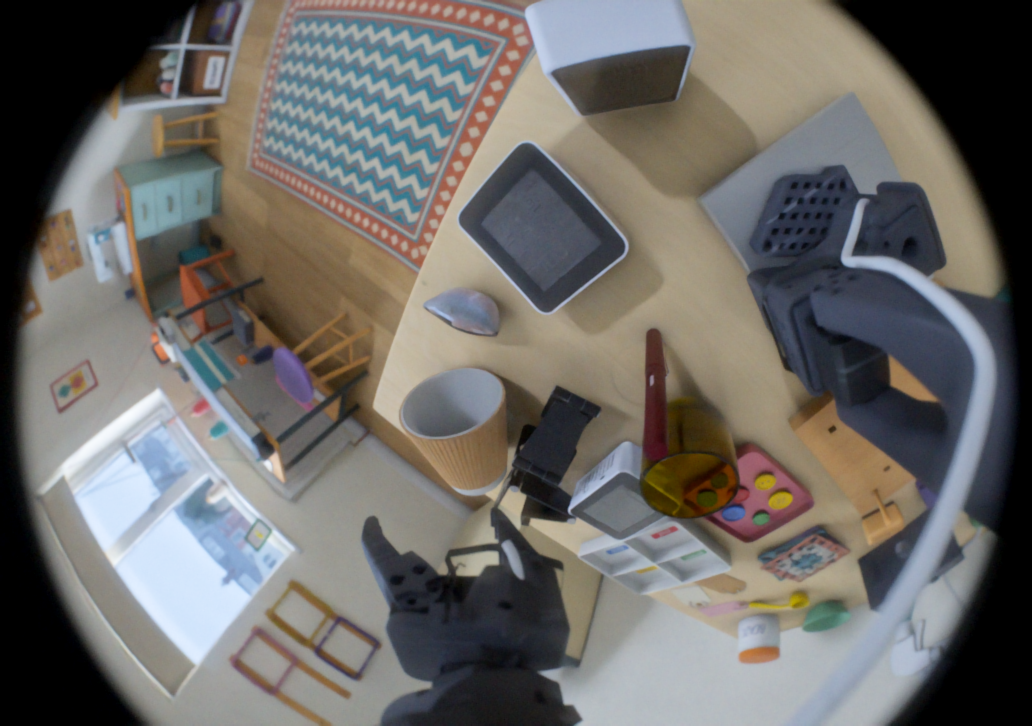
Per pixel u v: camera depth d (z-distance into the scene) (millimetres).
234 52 771
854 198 103
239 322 1585
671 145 162
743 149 144
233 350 1830
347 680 1087
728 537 329
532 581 111
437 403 336
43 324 636
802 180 116
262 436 1134
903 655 135
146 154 886
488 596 96
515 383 320
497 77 743
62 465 628
